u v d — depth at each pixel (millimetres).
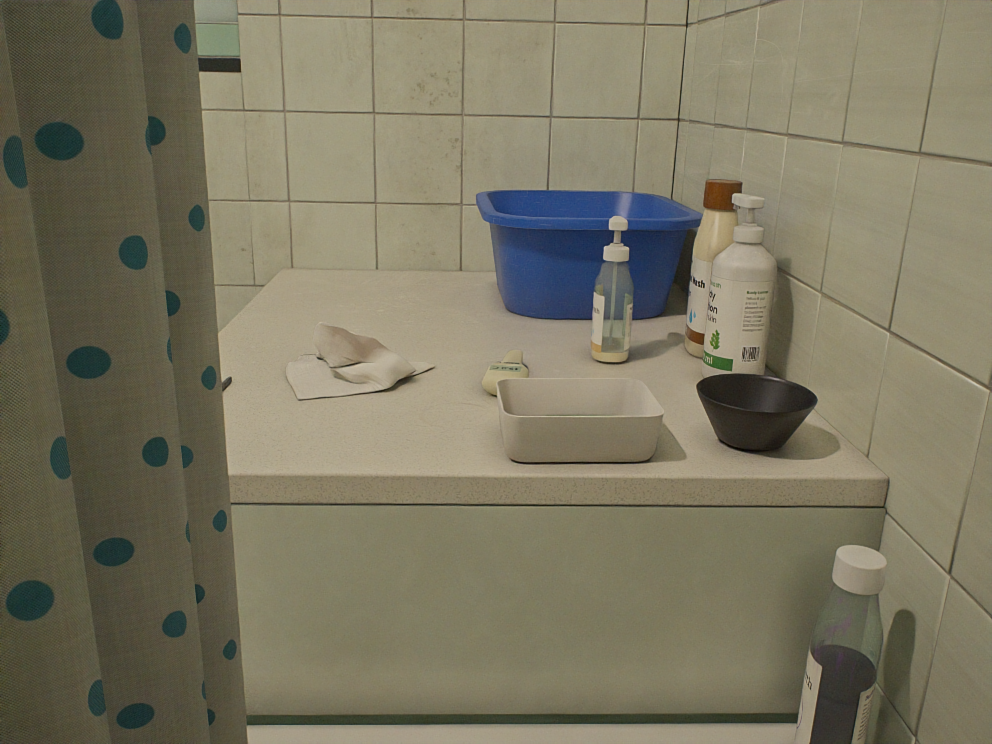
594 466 765
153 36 286
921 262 712
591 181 1537
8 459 173
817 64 924
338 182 1524
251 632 784
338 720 819
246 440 804
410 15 1443
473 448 798
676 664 809
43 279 232
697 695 821
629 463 773
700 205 1366
